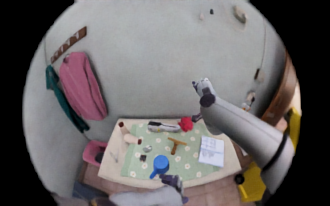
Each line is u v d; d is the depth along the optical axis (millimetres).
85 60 322
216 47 337
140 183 328
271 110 394
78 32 192
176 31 307
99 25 227
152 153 469
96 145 1057
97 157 939
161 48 375
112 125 795
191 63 424
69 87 405
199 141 521
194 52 379
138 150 481
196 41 334
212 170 357
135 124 644
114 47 348
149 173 374
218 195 599
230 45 304
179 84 516
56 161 332
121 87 525
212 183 774
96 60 380
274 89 393
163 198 79
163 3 187
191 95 566
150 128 563
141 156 437
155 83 514
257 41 189
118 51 369
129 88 533
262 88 442
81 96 484
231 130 118
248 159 343
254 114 690
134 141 485
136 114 687
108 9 164
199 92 341
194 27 280
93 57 362
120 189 740
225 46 318
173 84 517
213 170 355
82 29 191
